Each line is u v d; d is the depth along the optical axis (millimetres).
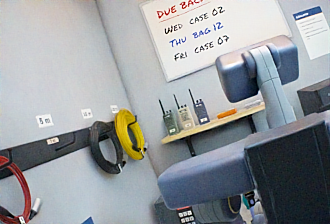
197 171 535
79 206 875
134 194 1297
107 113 1334
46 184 765
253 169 417
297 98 1462
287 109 545
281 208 407
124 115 1384
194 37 1553
